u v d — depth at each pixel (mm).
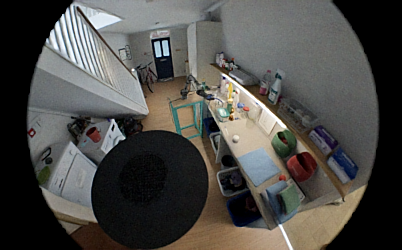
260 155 908
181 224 479
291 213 451
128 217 465
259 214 980
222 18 1345
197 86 1185
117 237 348
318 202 444
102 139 1075
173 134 1039
